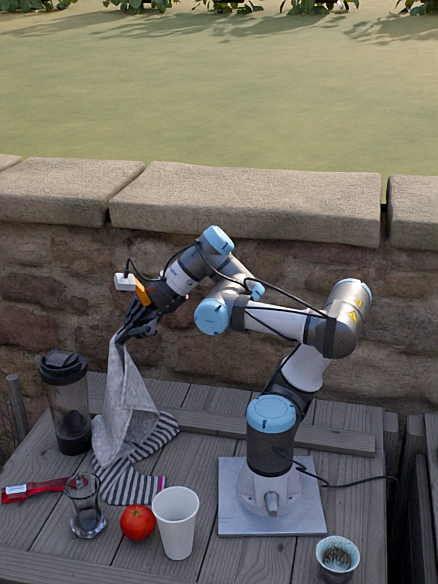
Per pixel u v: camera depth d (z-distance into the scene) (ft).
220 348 5.317
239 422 4.610
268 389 3.984
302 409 3.925
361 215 4.447
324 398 5.354
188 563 3.607
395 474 5.470
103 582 3.438
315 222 4.475
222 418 4.653
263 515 3.854
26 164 5.684
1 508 3.993
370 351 5.054
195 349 5.384
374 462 4.311
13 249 5.302
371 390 5.154
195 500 3.573
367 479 4.148
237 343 5.269
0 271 5.518
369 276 4.743
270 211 4.512
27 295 5.484
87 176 5.333
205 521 3.874
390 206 4.680
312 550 3.675
